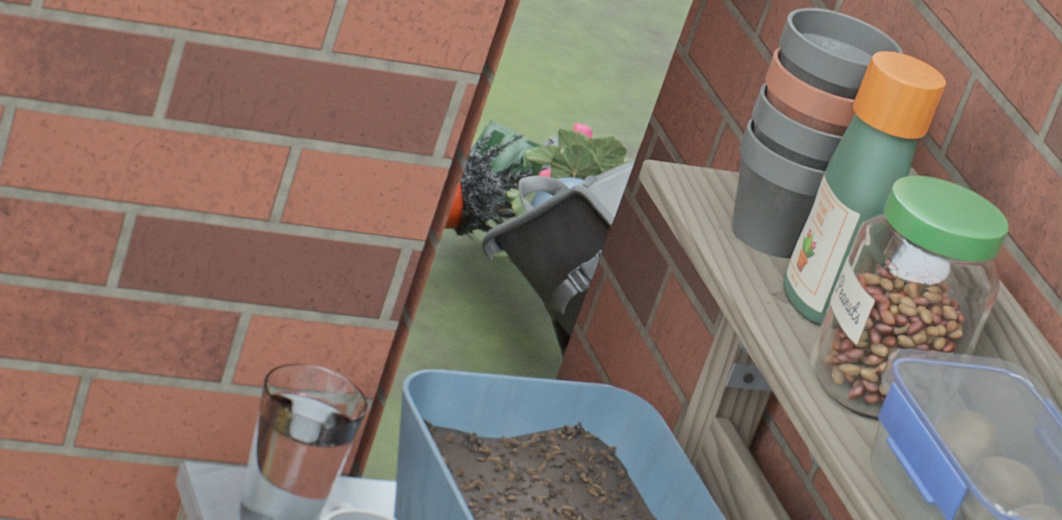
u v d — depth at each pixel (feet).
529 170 15.776
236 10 7.284
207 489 7.575
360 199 7.661
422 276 7.881
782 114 7.265
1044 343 6.836
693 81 8.798
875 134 7.009
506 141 15.805
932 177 7.514
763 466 8.087
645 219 8.957
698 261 7.336
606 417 7.954
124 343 7.624
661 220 8.859
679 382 8.606
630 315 8.957
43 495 7.760
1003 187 7.212
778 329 7.077
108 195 7.404
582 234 13.971
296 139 7.513
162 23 7.231
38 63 7.166
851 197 7.041
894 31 7.787
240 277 7.649
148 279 7.558
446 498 7.275
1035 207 7.074
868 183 7.022
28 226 7.367
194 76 7.330
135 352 7.648
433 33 7.503
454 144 7.678
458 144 7.781
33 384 7.588
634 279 8.967
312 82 7.451
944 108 7.509
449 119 7.638
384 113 7.564
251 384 7.816
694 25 8.845
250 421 7.870
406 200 7.709
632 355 8.907
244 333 7.734
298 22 7.358
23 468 7.699
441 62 7.550
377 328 7.867
